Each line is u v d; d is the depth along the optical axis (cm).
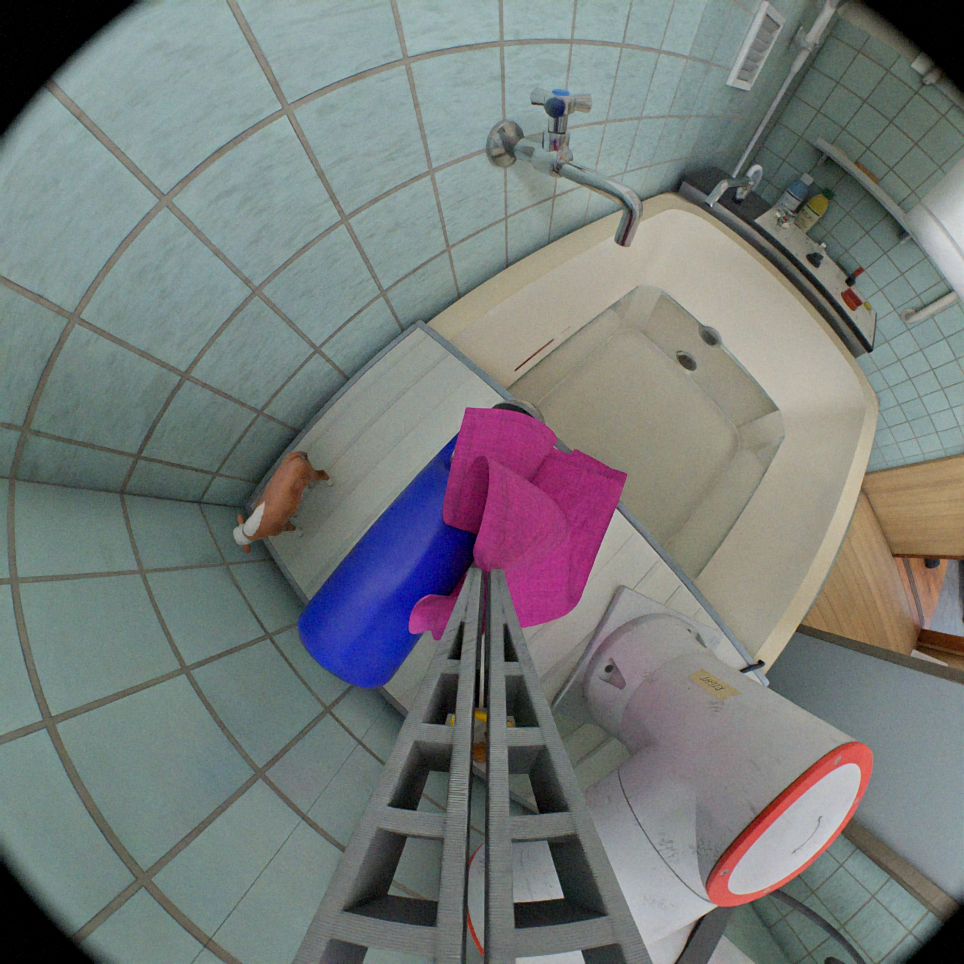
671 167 31.1
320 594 14.6
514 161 18.8
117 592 10.1
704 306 53.5
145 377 11.6
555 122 12.0
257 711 14.9
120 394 10.4
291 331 21.0
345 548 29.1
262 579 26.7
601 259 39.6
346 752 18.4
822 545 28.2
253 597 23.6
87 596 7.7
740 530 49.3
